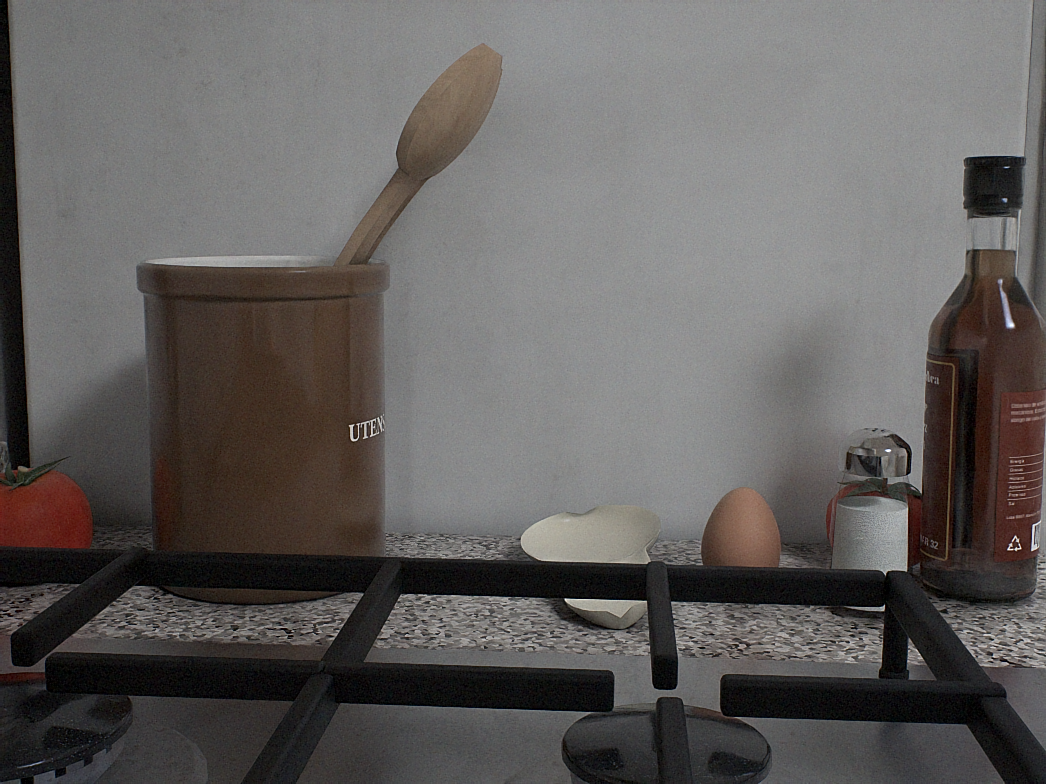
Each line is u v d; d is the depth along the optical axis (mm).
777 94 716
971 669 403
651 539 673
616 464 753
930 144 715
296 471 615
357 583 520
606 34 718
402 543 735
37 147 750
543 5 718
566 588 514
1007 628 596
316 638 575
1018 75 706
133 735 447
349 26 727
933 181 717
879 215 722
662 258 734
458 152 626
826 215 724
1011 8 701
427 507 765
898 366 734
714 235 730
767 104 718
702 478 751
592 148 728
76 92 744
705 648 567
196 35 734
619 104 723
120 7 735
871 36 708
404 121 733
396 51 728
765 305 734
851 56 711
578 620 603
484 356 750
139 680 400
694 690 502
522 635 582
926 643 442
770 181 724
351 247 626
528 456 756
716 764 376
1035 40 714
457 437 758
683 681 511
